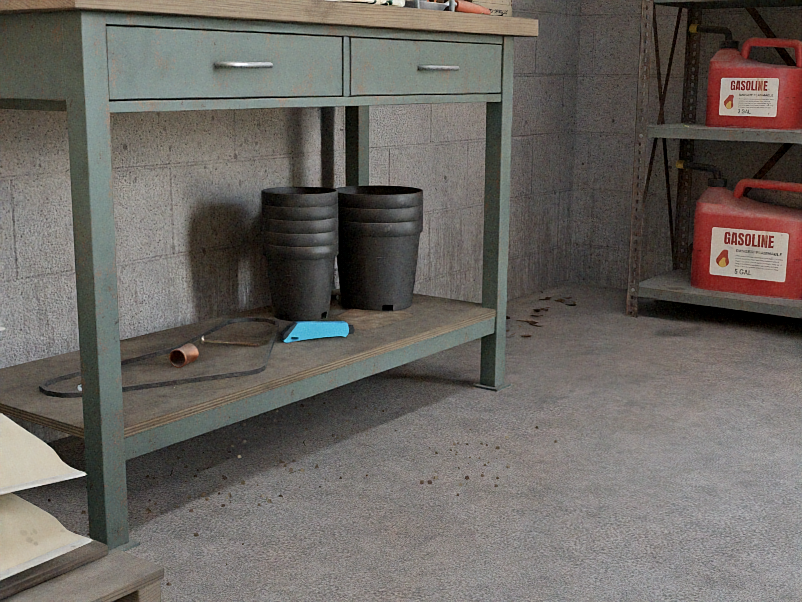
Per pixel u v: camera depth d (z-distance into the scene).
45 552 1.398
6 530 1.379
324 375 2.137
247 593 1.617
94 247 1.645
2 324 2.144
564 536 1.825
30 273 2.181
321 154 2.850
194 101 1.774
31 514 1.430
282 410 2.494
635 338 3.203
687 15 3.584
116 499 1.742
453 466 2.147
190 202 2.501
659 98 3.499
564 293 3.854
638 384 2.727
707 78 3.640
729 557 1.751
